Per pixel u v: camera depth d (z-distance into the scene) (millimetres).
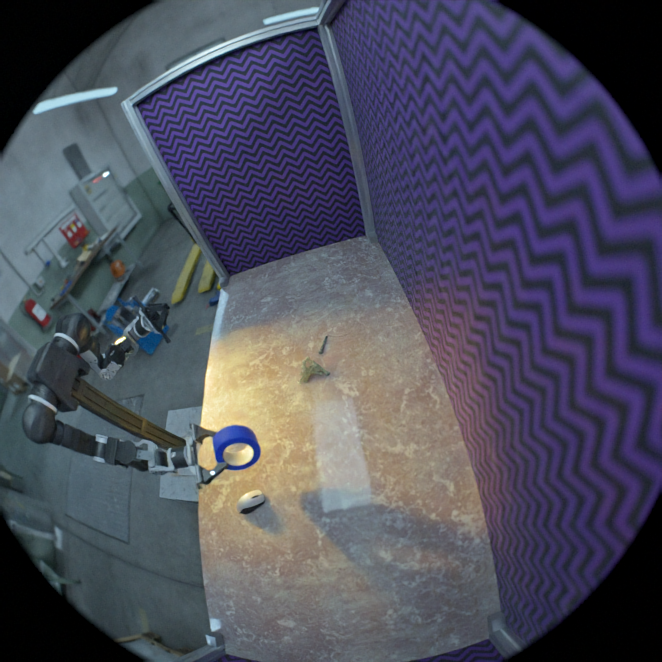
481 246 323
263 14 1890
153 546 1074
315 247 1208
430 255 550
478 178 263
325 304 975
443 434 604
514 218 226
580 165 104
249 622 373
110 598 746
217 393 851
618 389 116
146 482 1380
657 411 69
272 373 848
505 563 305
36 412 323
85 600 660
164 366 2013
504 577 295
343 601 397
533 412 265
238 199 957
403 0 142
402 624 323
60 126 1573
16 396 2958
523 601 197
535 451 258
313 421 718
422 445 603
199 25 1779
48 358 390
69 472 1519
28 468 1634
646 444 75
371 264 1050
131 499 1305
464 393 532
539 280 216
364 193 986
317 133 789
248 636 341
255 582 456
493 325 349
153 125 613
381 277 991
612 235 100
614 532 81
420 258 628
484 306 366
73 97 961
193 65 461
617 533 77
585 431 160
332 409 727
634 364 98
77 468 1536
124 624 611
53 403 384
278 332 949
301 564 479
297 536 529
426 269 607
